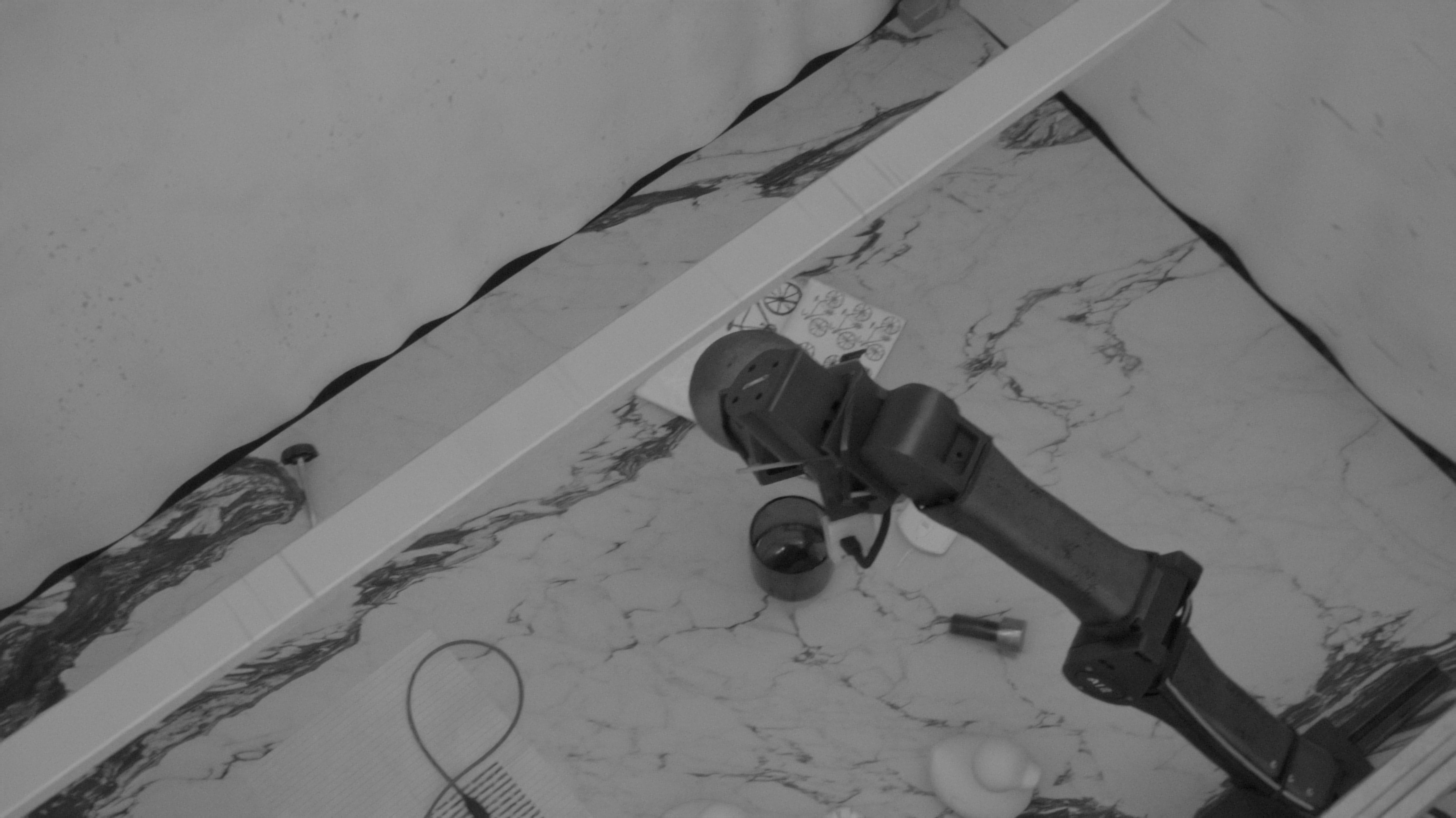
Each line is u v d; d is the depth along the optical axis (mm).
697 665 2204
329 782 2165
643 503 2279
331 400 2339
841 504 1796
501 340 2363
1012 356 2336
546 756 2169
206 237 2030
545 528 2270
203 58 1860
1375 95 2009
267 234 2090
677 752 2167
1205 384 2316
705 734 2174
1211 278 2368
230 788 2165
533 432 1345
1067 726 2166
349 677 2209
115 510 2238
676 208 2424
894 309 2364
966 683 2187
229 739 2186
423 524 1324
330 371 2333
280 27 1890
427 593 2244
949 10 2522
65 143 1832
